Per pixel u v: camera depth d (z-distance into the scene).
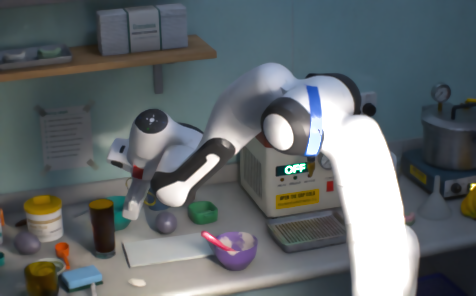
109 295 1.957
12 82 2.293
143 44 2.212
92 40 2.321
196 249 2.152
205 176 1.679
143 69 2.394
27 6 2.235
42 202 2.225
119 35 2.188
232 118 1.593
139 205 1.888
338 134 1.444
